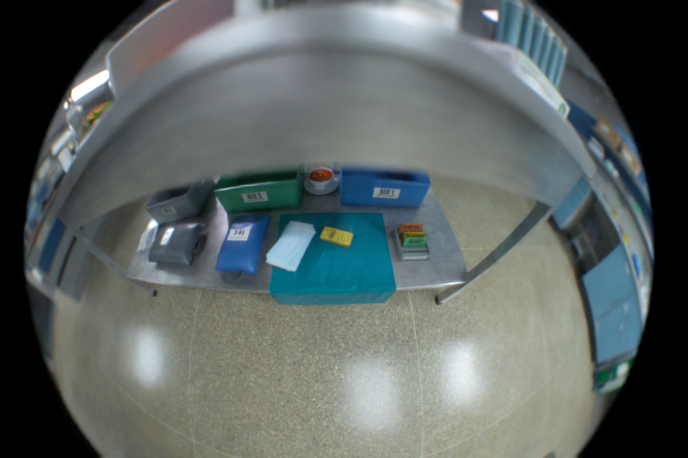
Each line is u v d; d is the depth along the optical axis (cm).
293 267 61.0
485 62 6.1
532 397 41.0
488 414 45.3
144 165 13.8
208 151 15.6
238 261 55.5
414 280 59.7
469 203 126.2
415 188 68.4
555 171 14.4
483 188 142.7
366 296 61.6
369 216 74.8
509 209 129.5
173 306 73.6
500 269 92.5
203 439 36.8
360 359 68.3
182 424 38.0
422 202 81.6
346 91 12.3
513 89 7.0
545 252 102.4
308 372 64.7
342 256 64.1
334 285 57.9
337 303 67.9
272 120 14.2
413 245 63.1
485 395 52.2
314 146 17.3
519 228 33.9
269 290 56.3
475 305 80.2
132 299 69.9
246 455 37.6
